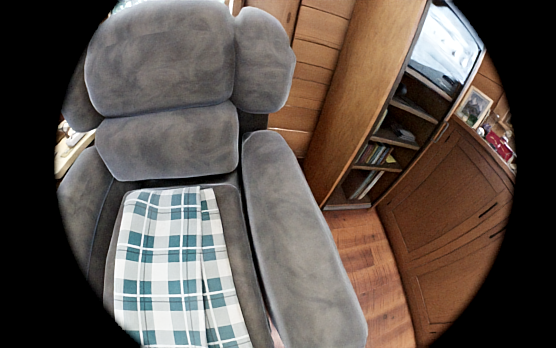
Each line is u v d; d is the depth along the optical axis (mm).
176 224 353
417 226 724
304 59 767
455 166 527
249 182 416
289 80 416
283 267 256
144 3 183
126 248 226
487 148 343
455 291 356
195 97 344
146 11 184
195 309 217
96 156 305
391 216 953
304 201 348
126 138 287
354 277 755
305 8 562
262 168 406
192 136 362
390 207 977
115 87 223
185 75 290
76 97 181
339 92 764
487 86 459
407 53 336
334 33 658
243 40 321
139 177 381
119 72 210
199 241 344
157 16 199
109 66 190
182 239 331
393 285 713
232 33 314
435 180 648
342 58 714
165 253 291
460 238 432
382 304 626
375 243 935
